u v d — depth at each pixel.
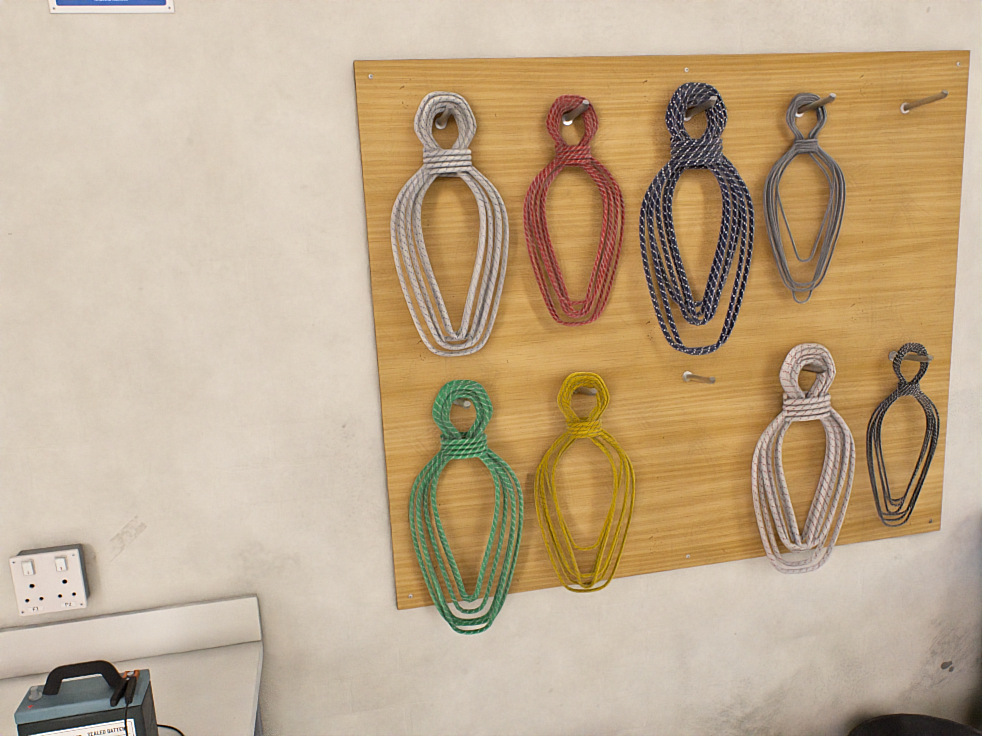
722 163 1.694
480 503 1.779
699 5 1.694
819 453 1.934
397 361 1.682
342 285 1.648
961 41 1.832
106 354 1.579
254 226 1.592
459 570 1.798
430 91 1.597
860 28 1.777
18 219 1.504
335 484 1.722
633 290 1.761
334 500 1.728
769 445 1.829
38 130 1.484
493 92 1.622
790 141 1.772
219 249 1.587
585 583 1.816
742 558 1.943
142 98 1.510
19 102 1.470
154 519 1.657
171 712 1.496
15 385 1.556
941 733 1.984
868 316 1.893
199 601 1.703
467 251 1.670
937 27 1.814
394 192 1.618
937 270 1.908
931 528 2.042
